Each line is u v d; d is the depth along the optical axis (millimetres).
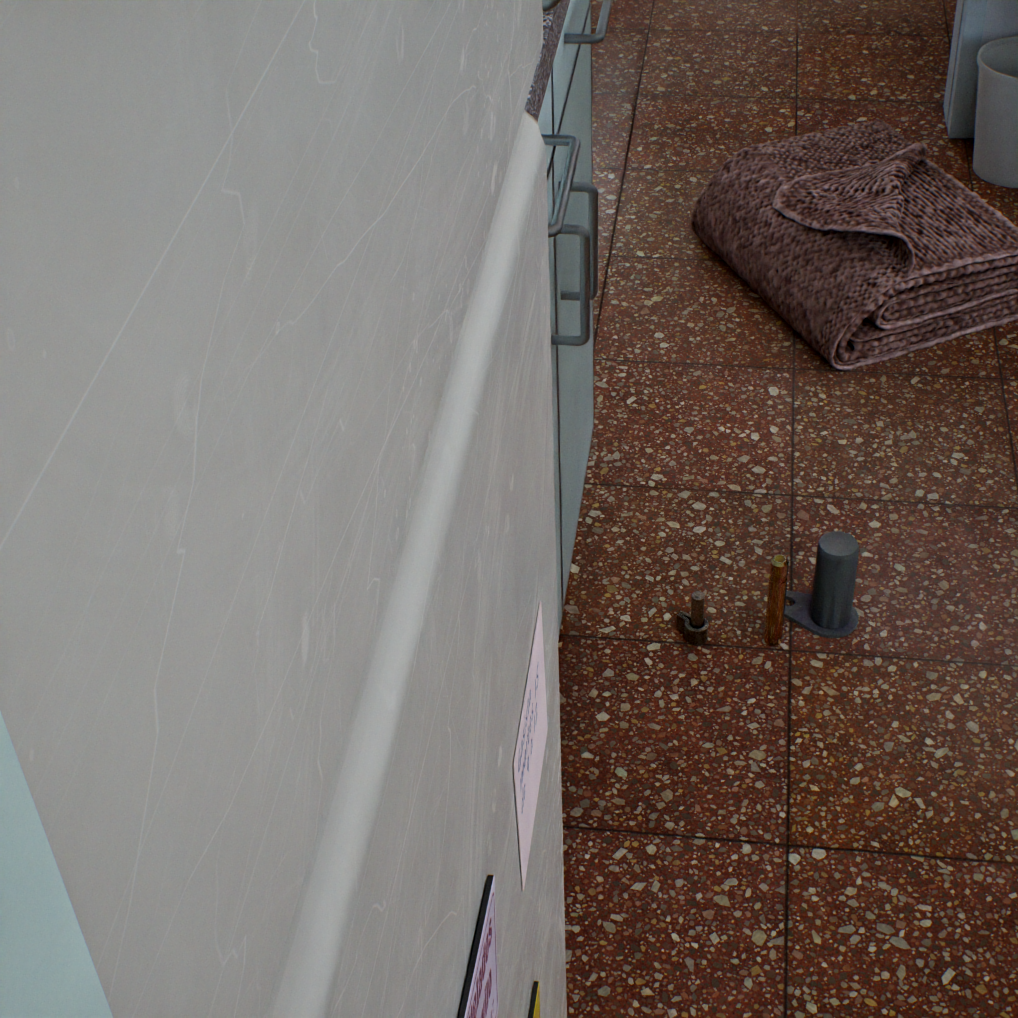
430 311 374
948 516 2272
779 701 2019
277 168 246
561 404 1848
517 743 582
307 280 266
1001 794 1894
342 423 296
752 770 1936
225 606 233
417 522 402
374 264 314
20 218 160
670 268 2789
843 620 2097
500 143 464
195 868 226
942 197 2656
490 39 436
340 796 337
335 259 284
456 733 447
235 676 239
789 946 1748
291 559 267
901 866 1822
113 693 192
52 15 164
